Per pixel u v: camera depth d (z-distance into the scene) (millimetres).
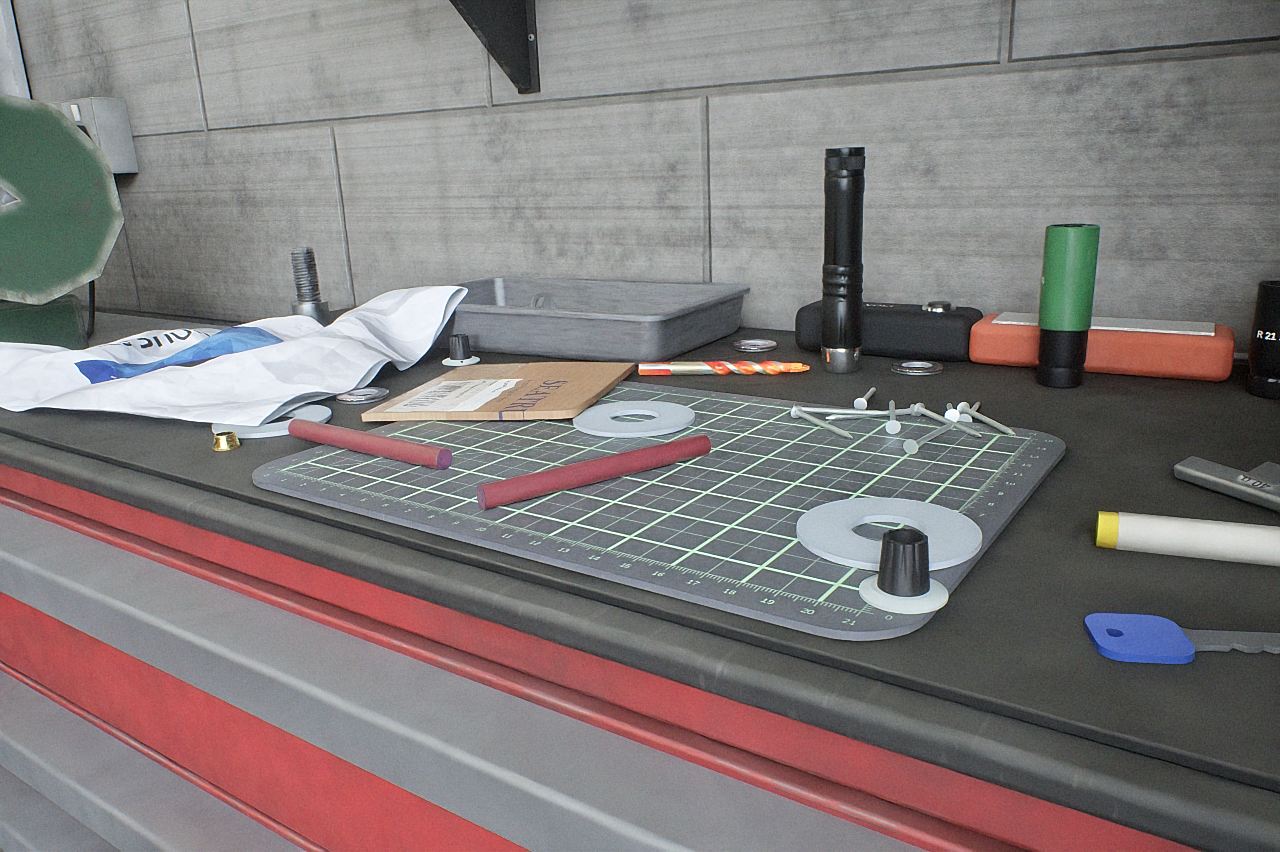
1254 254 558
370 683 332
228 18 1032
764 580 289
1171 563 297
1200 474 356
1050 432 436
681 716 282
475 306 652
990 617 268
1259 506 340
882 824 249
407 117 918
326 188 1011
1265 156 543
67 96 1259
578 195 826
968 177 639
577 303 777
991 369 562
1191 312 584
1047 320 508
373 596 356
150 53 1129
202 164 1126
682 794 268
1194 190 567
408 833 380
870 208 682
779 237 728
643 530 332
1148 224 585
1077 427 442
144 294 1276
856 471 384
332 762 400
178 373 546
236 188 1101
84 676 530
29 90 1311
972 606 275
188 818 459
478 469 405
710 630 273
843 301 550
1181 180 570
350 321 627
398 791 377
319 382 564
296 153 1024
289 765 422
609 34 767
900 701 236
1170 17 552
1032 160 613
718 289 711
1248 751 205
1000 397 499
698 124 743
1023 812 227
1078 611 269
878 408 488
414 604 343
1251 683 231
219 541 411
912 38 636
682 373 576
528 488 361
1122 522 306
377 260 994
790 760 263
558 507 357
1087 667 241
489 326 657
